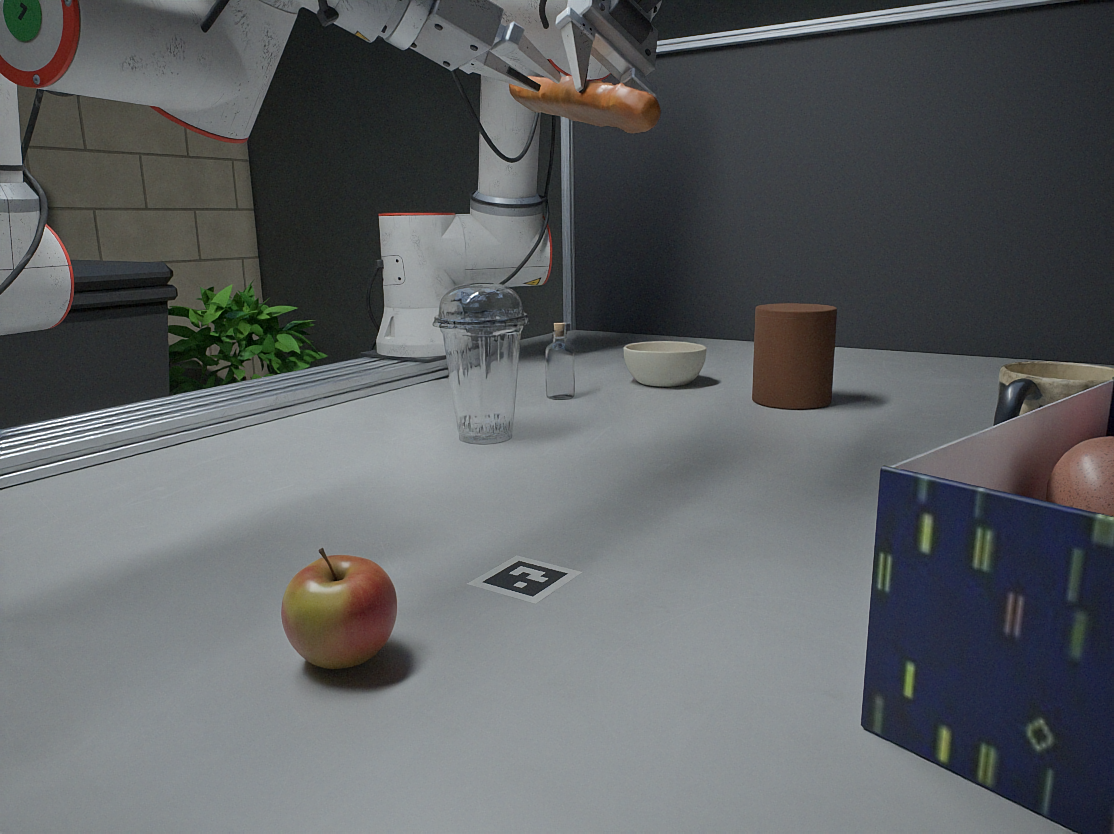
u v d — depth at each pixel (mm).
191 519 671
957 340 1410
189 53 528
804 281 1526
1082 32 1234
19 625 496
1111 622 296
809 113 1462
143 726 394
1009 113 1304
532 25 791
